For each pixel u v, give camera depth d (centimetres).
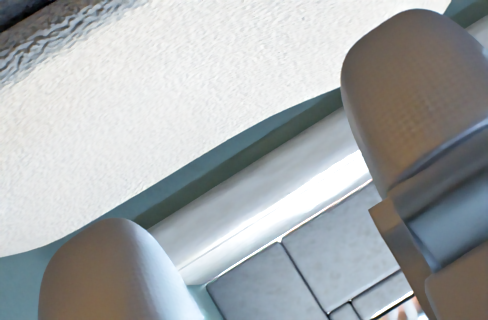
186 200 56.0
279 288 70.9
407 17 15.2
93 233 16.4
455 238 13.9
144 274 15.5
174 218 53.6
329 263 70.7
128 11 27.0
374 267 70.3
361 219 70.6
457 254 14.1
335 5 34.0
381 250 70.3
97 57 29.6
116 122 37.6
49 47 26.7
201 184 55.9
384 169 13.8
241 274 71.4
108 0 26.6
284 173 52.9
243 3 31.1
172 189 56.1
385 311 71.7
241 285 71.3
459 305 11.3
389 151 13.8
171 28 30.8
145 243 16.3
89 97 33.1
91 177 42.6
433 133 13.5
